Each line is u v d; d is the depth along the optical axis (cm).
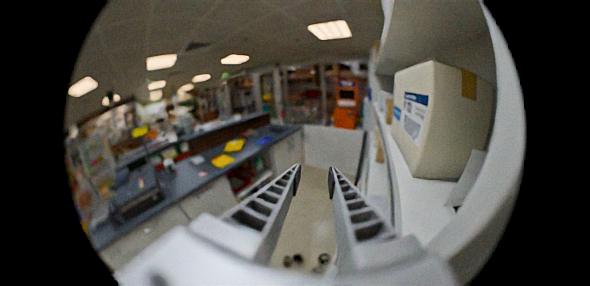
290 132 169.2
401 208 11.6
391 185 19.4
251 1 75.4
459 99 8.7
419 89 15.3
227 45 175.9
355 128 309.1
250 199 6.1
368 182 64.8
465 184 6.0
